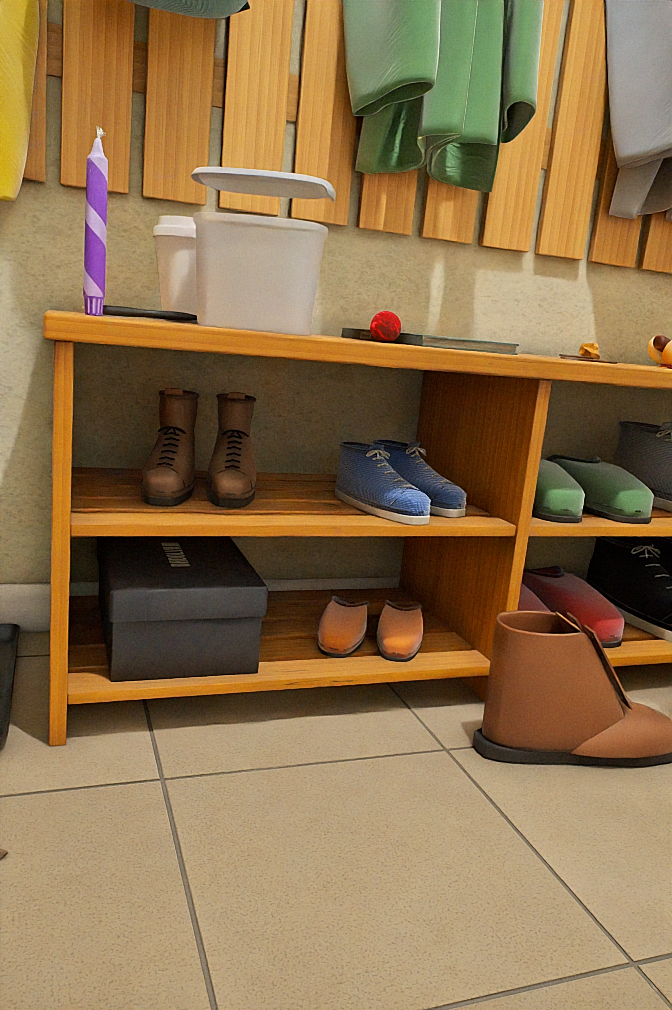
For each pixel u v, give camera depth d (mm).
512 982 599
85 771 818
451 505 1003
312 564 1288
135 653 888
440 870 718
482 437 1075
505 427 1021
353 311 1209
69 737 879
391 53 999
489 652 1051
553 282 1312
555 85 1231
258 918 639
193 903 649
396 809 804
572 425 1392
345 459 1033
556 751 913
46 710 932
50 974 566
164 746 880
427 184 1185
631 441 1282
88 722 914
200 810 771
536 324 1320
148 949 597
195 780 820
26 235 1037
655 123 1166
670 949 648
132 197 1068
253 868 697
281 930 629
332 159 1127
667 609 1187
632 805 852
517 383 996
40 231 1041
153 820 749
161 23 1014
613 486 1090
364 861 720
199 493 1007
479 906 677
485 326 1290
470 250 1249
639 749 922
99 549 1048
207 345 800
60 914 623
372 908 662
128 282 1092
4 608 1128
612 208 1262
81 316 755
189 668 914
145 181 1052
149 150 1045
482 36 1027
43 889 648
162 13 1012
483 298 1277
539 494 1048
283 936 623
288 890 674
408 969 602
